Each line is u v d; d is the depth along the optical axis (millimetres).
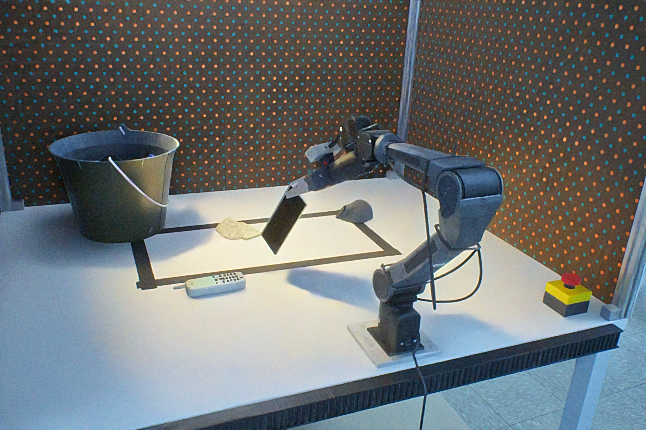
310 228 1632
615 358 2655
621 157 1226
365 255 1481
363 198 1891
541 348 1127
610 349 1210
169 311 1183
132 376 983
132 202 1433
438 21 1810
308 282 1330
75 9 1547
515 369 1122
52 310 1166
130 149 1642
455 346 1114
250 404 936
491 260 1489
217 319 1164
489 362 1078
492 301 1287
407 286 1023
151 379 978
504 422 2217
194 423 889
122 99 1675
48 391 937
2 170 1596
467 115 1717
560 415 2270
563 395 2386
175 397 939
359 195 1917
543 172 1446
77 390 943
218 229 1552
